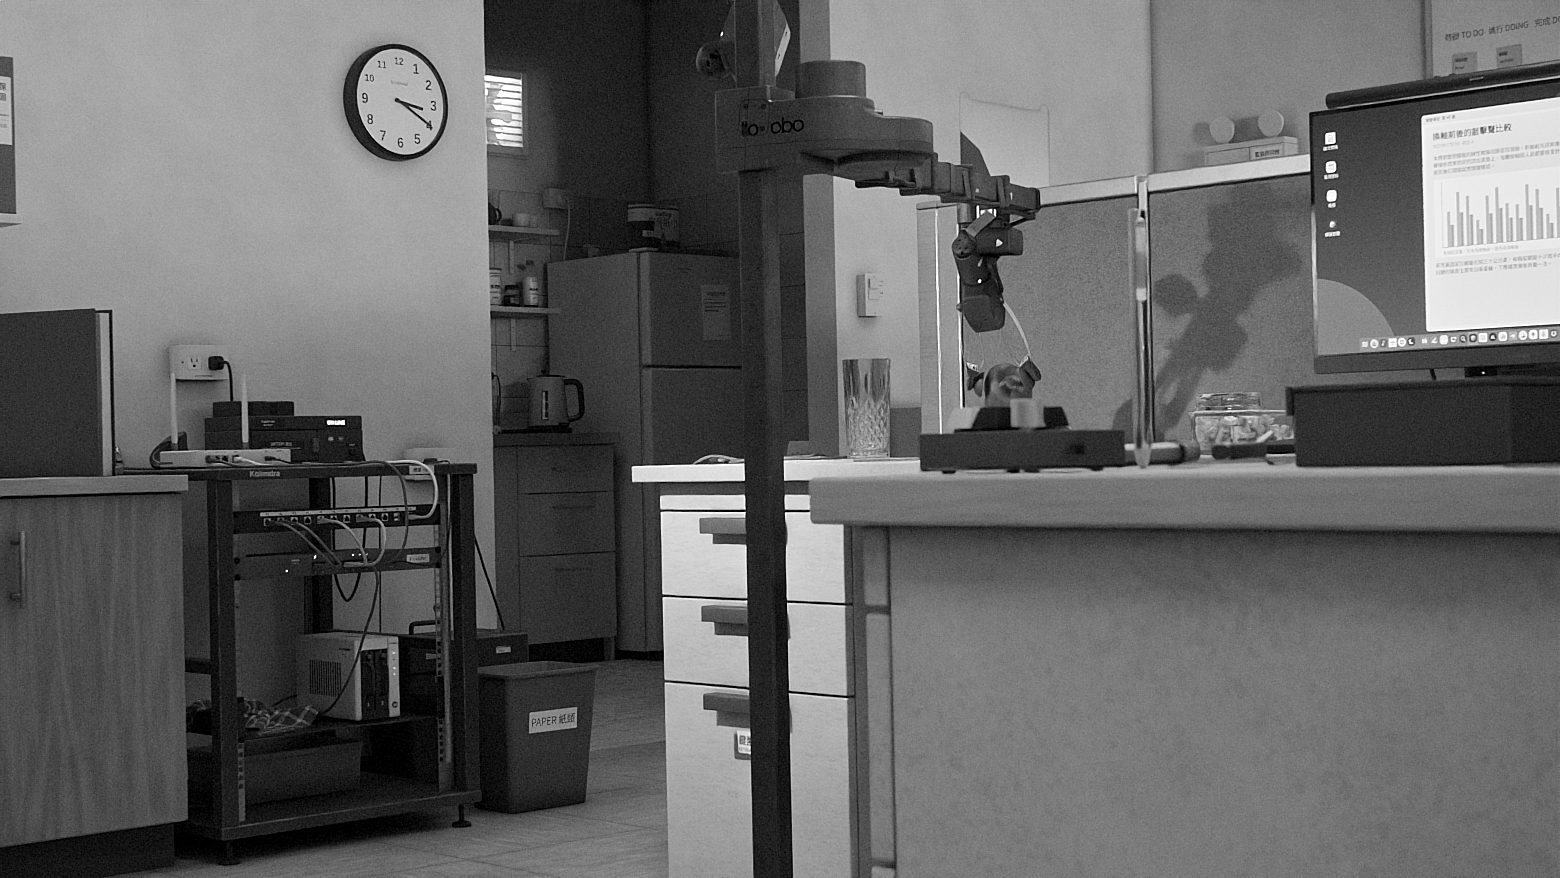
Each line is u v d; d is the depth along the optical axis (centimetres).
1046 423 115.1
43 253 455.7
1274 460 258.7
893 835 114.8
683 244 889.6
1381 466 103.2
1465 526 88.9
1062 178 689.3
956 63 655.4
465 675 453.5
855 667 316.6
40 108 455.9
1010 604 108.6
